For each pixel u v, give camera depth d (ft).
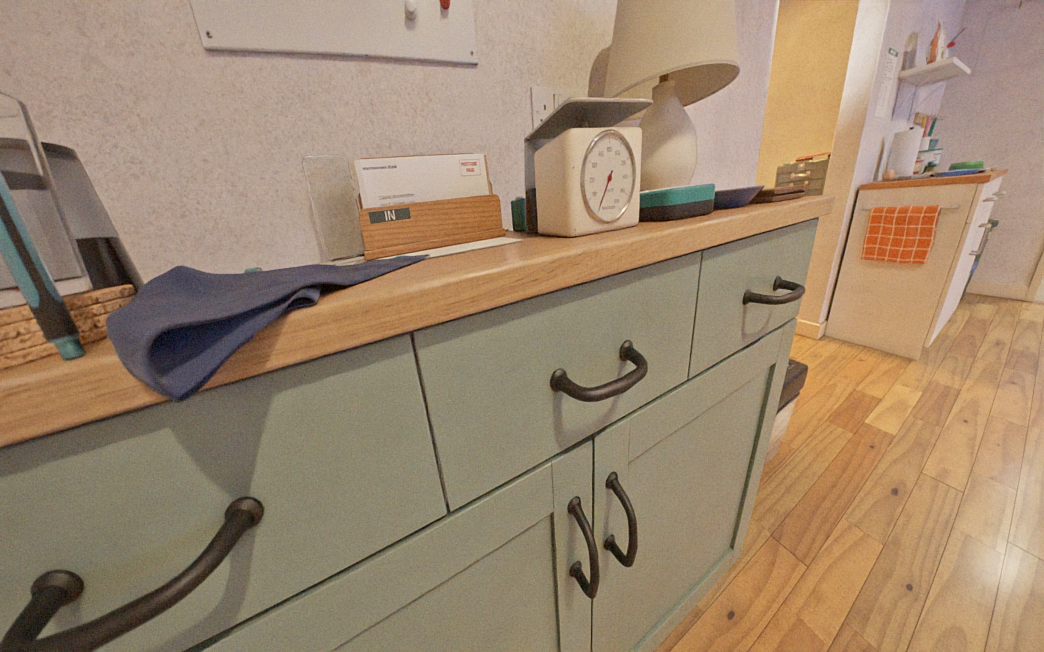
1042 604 1.793
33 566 0.405
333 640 0.686
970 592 1.956
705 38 1.342
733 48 1.390
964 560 2.131
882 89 4.497
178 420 0.456
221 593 0.544
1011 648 1.662
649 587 1.532
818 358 4.976
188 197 1.274
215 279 0.708
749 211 1.064
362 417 0.595
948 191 3.926
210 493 0.500
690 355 1.129
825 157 5.213
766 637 1.987
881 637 1.866
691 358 1.131
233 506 0.513
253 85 1.290
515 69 1.809
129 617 0.373
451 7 1.553
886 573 2.174
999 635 1.728
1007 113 5.515
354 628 0.706
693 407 1.231
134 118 1.140
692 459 1.401
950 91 6.177
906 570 2.162
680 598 1.805
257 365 0.462
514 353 0.733
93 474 0.419
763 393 1.637
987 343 4.585
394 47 1.480
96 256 0.700
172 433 0.456
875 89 4.369
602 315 0.846
